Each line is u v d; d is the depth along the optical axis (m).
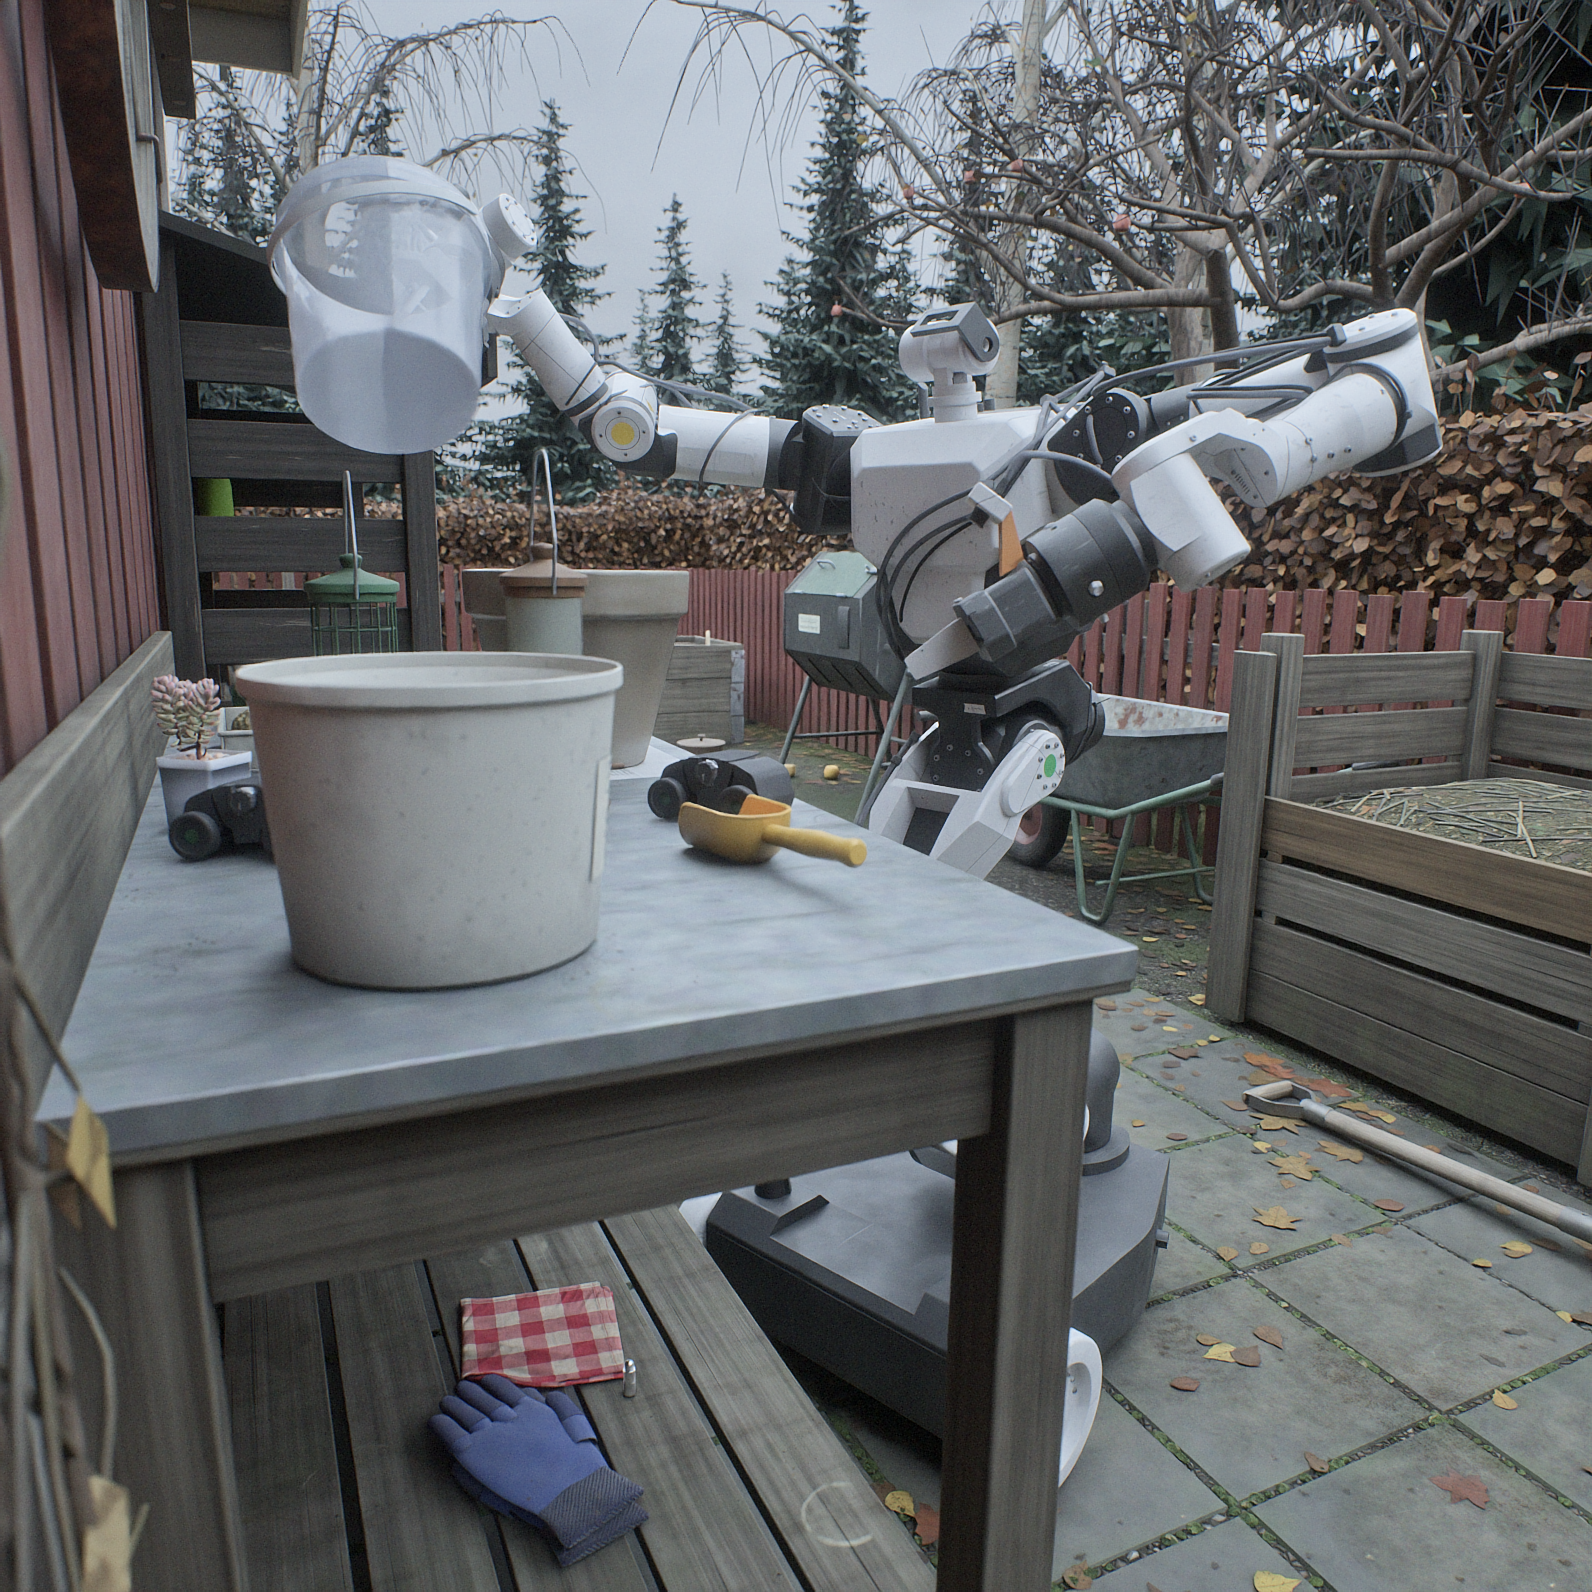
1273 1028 2.715
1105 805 3.616
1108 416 1.249
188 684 1.004
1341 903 2.519
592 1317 1.280
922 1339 1.384
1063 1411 0.789
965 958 0.700
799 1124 0.678
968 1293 0.780
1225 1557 1.291
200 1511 0.554
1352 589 4.297
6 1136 0.358
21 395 0.756
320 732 0.595
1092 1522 1.340
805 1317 1.517
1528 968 2.147
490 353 1.988
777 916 0.778
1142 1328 1.689
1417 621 3.262
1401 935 2.389
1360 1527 1.329
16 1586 0.267
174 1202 0.523
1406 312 1.026
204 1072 0.530
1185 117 5.999
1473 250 5.242
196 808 0.899
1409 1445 1.457
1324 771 3.590
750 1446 1.100
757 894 0.828
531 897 0.644
